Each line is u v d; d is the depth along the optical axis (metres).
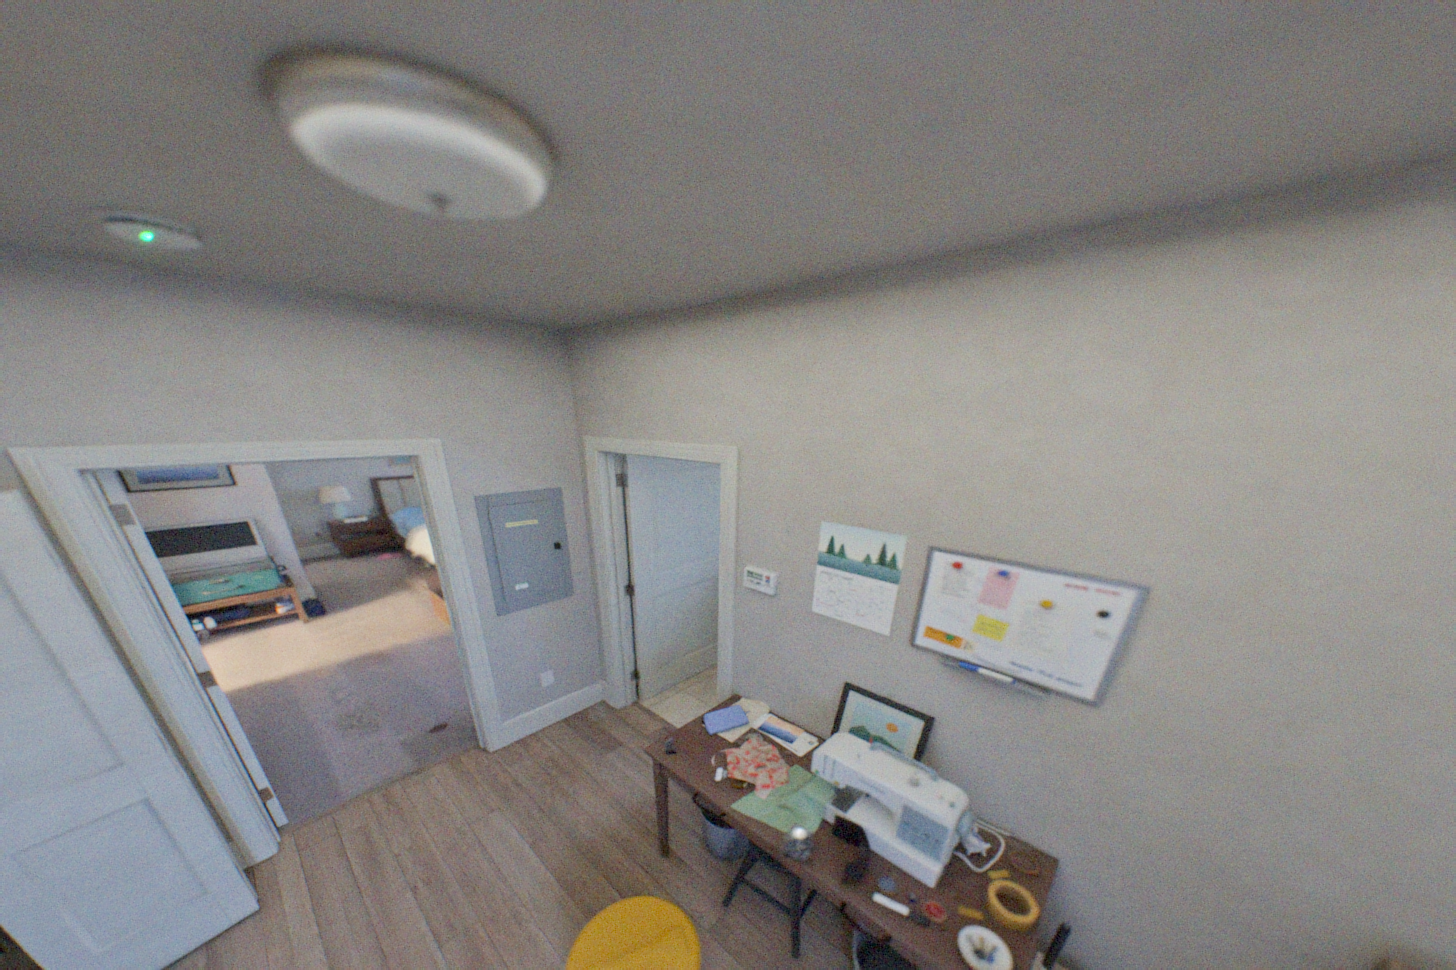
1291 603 0.875
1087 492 1.033
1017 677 1.232
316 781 2.280
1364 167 0.684
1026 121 0.591
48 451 1.251
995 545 1.189
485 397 1.992
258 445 1.532
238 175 0.762
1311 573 0.848
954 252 1.062
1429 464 0.735
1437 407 0.716
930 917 1.134
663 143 0.652
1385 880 0.895
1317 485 0.815
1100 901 1.264
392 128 0.538
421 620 4.038
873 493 1.370
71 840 1.287
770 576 1.695
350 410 1.686
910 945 1.082
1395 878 0.885
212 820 1.567
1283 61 0.486
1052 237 0.954
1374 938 0.928
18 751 1.179
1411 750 0.829
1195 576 0.954
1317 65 0.491
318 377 1.601
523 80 0.532
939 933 1.107
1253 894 1.037
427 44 0.482
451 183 0.633
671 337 1.728
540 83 0.537
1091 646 1.103
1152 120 0.585
